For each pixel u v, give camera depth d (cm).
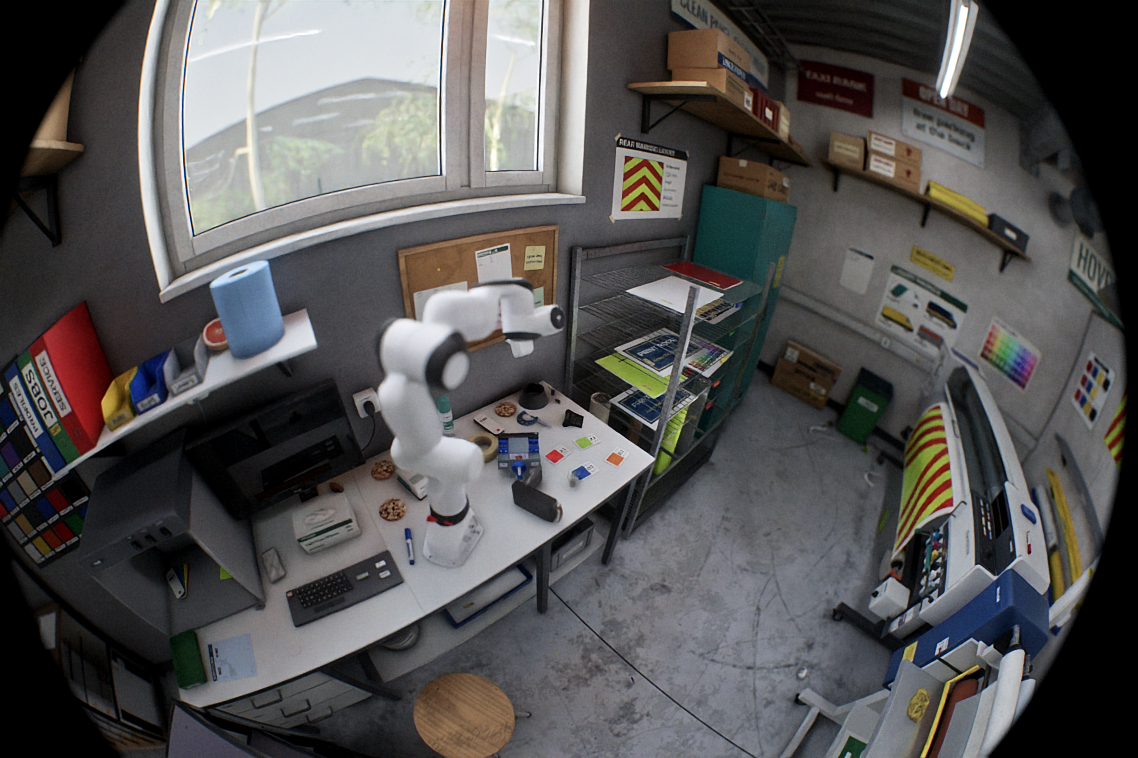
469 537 99.2
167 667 66.4
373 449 131.3
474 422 151.8
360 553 95.2
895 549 121.3
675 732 102.6
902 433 213.6
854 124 183.0
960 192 125.7
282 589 77.8
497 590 154.2
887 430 261.6
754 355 280.1
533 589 157.0
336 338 102.7
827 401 315.3
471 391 153.5
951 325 178.1
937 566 73.8
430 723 70.8
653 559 189.0
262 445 80.7
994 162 78.0
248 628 62.6
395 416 66.1
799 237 283.2
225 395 80.9
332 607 76.7
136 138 27.3
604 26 99.0
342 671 77.2
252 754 24.8
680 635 147.8
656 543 198.3
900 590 95.8
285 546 90.9
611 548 174.7
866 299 248.5
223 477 73.4
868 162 172.0
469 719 74.1
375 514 108.6
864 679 95.8
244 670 50.7
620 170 148.0
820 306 289.1
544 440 144.4
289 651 61.9
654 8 103.9
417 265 110.0
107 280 37.7
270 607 71.3
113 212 31.8
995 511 57.3
